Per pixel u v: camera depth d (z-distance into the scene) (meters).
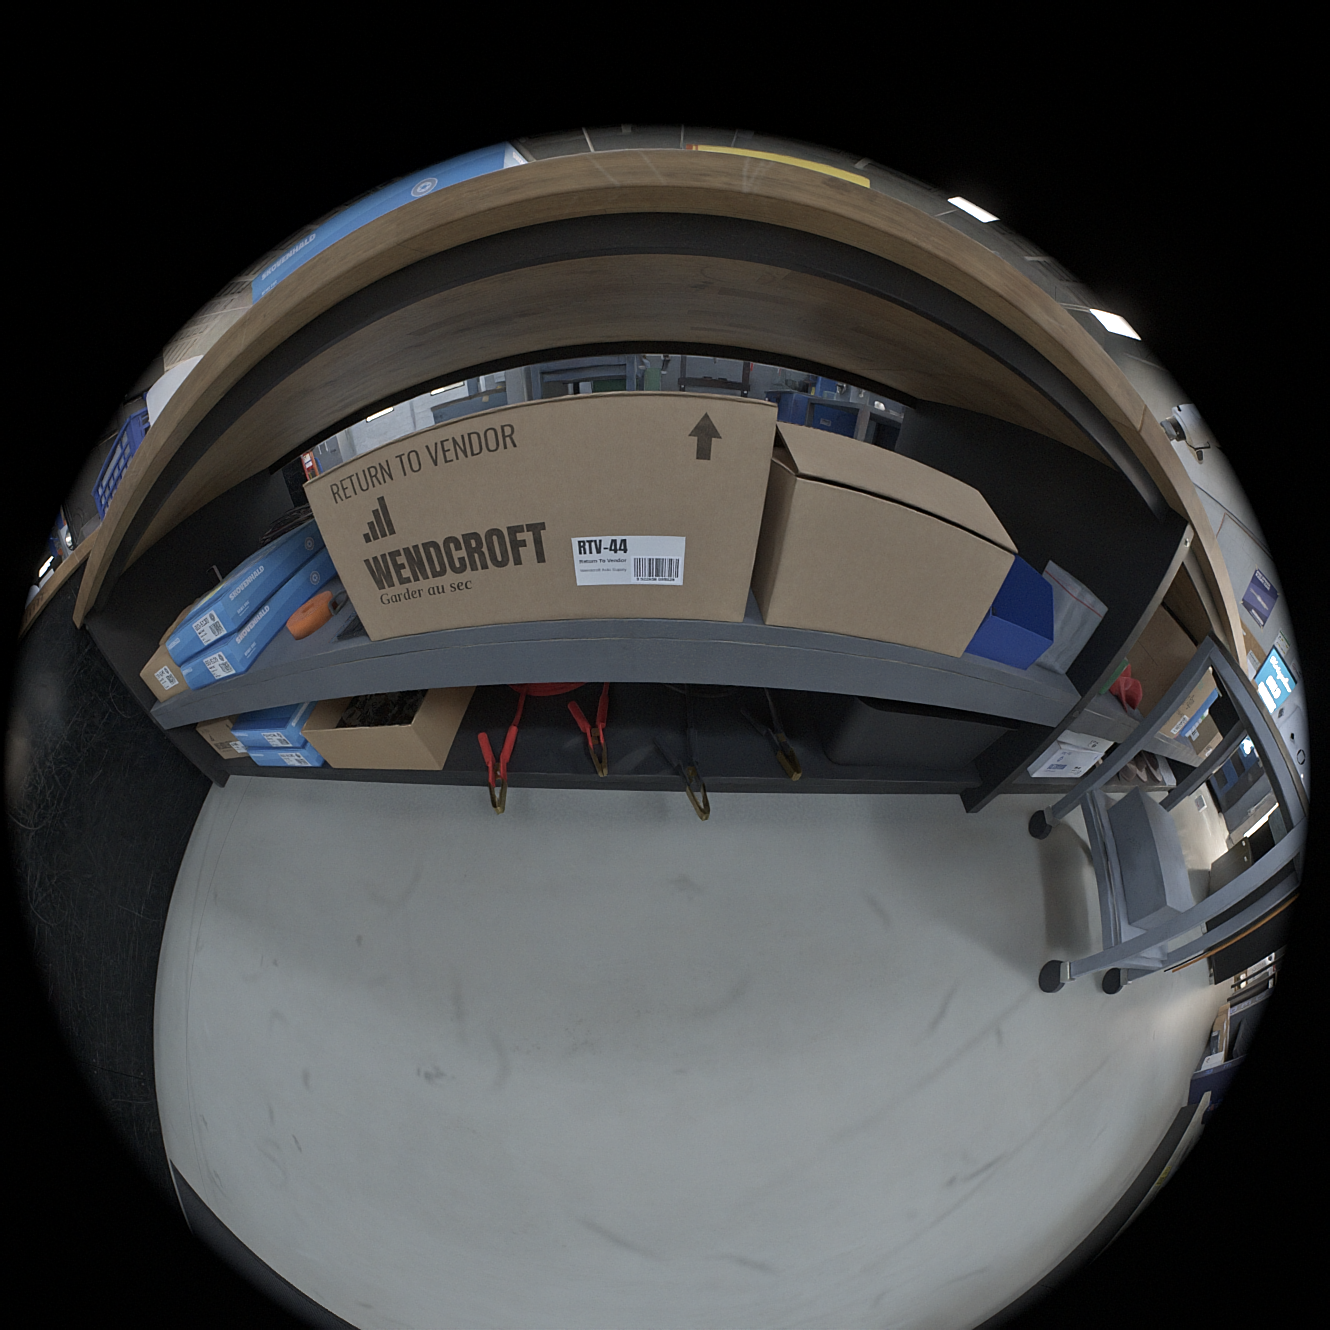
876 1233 0.196
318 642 0.338
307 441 0.474
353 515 0.201
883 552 0.244
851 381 0.496
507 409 0.160
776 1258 0.201
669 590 0.297
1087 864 0.540
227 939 0.410
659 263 0.114
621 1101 0.385
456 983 0.466
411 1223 0.192
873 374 0.419
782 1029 0.442
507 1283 0.149
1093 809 0.408
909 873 0.573
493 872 0.573
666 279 0.152
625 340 0.465
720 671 0.373
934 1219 0.177
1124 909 0.270
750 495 0.221
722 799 0.659
